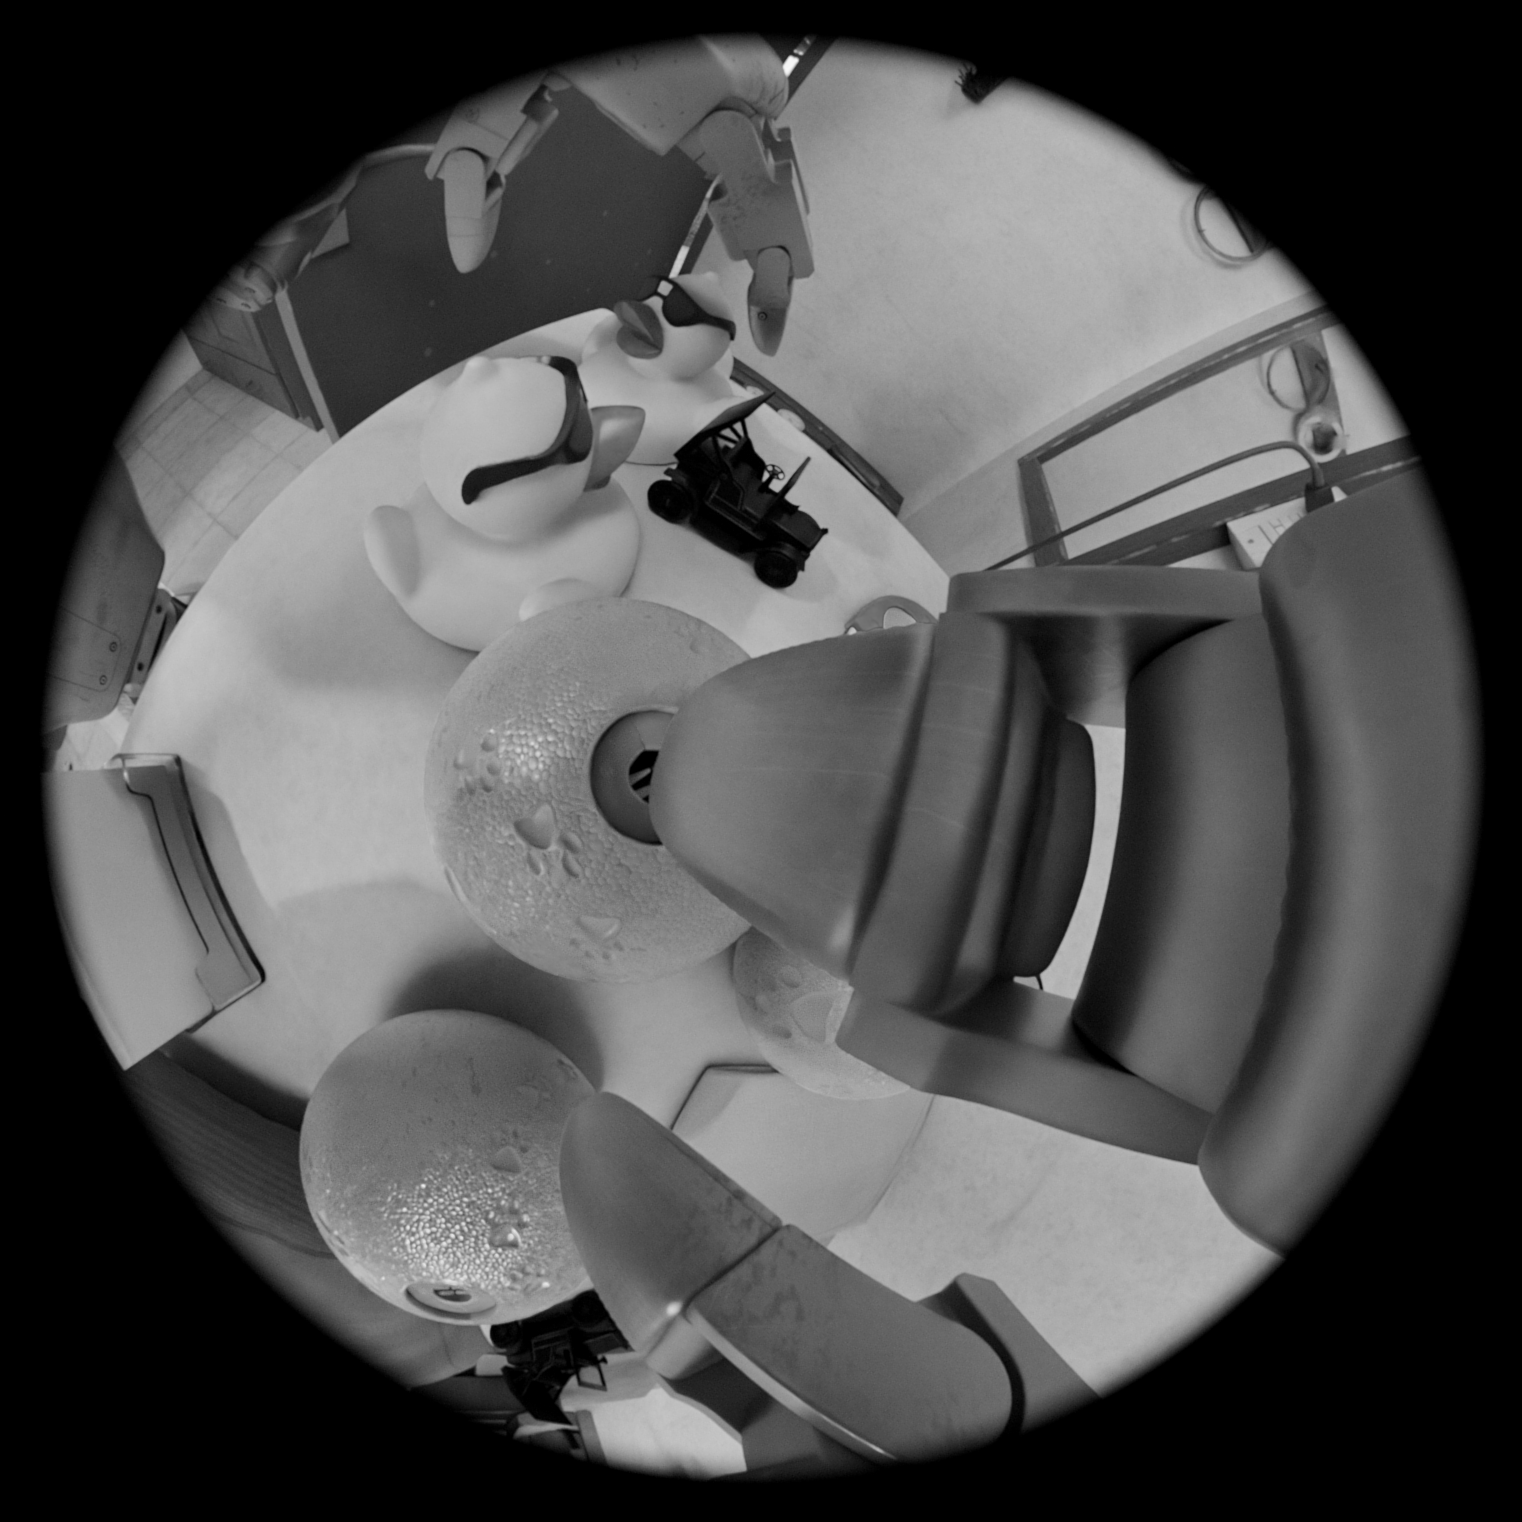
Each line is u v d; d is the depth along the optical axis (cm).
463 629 8.5
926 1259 9.9
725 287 43.4
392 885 8.3
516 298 23.0
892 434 67.0
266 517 5.2
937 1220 11.9
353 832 7.7
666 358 10.1
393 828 8.6
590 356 10.6
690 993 12.9
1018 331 33.5
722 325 9.1
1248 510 11.2
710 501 13.7
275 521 5.5
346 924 7.1
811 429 67.3
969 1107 16.6
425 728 9.5
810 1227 11.9
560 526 9.2
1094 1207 6.5
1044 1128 12.1
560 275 24.4
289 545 6.1
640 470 14.3
